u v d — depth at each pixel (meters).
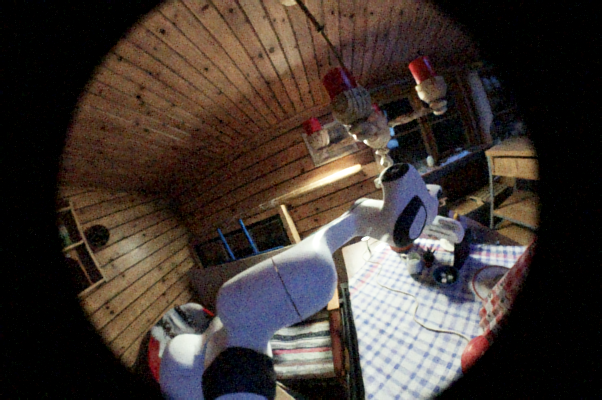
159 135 0.815
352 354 0.439
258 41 0.534
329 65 0.819
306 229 1.544
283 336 0.698
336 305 0.640
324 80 0.266
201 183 1.582
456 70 0.847
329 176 1.382
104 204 0.870
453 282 0.380
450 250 0.503
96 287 0.581
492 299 0.123
